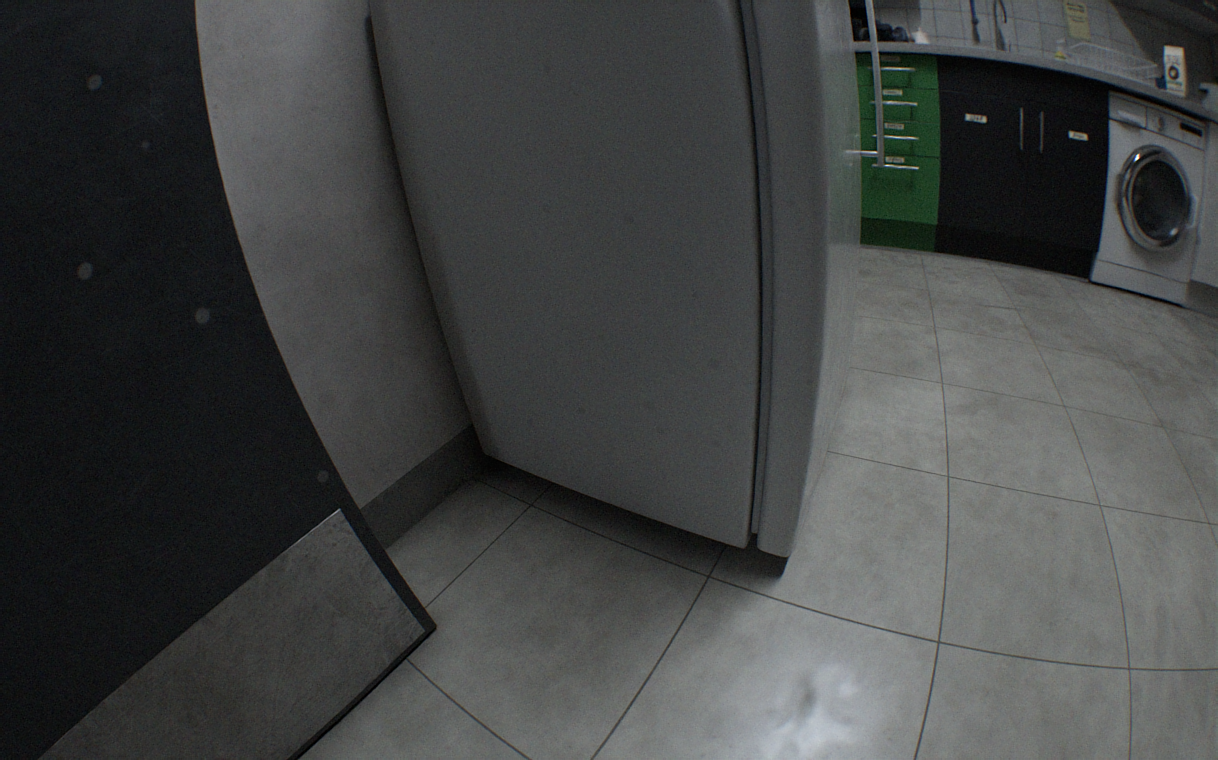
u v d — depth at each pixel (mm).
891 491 636
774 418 448
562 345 574
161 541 253
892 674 386
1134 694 185
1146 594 279
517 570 634
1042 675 293
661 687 446
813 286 362
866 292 1364
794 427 438
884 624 447
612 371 546
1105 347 809
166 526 258
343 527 418
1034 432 646
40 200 136
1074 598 351
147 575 237
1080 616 325
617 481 645
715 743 373
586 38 358
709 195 377
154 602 240
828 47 306
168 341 256
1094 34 885
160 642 237
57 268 162
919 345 1015
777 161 329
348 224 563
